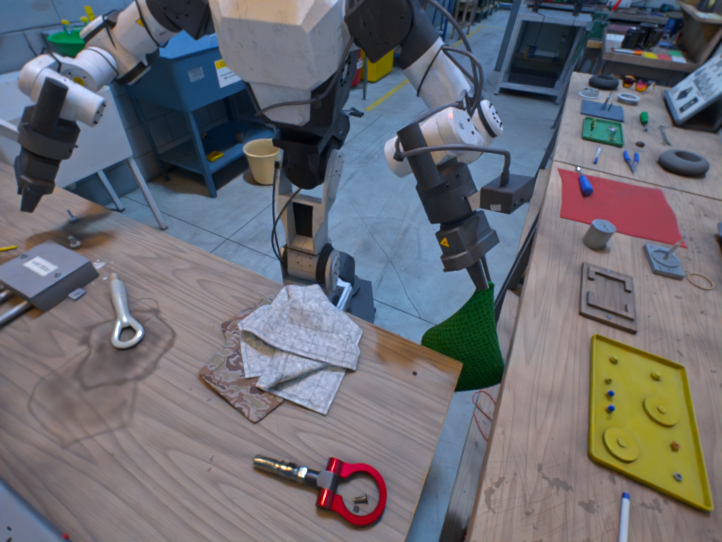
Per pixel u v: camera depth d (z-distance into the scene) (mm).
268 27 635
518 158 3171
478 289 594
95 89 752
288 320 641
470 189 528
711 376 658
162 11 735
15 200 931
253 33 652
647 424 585
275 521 456
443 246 566
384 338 666
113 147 1775
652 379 645
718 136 1485
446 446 1378
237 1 633
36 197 732
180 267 778
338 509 456
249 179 2732
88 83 743
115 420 539
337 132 982
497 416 589
